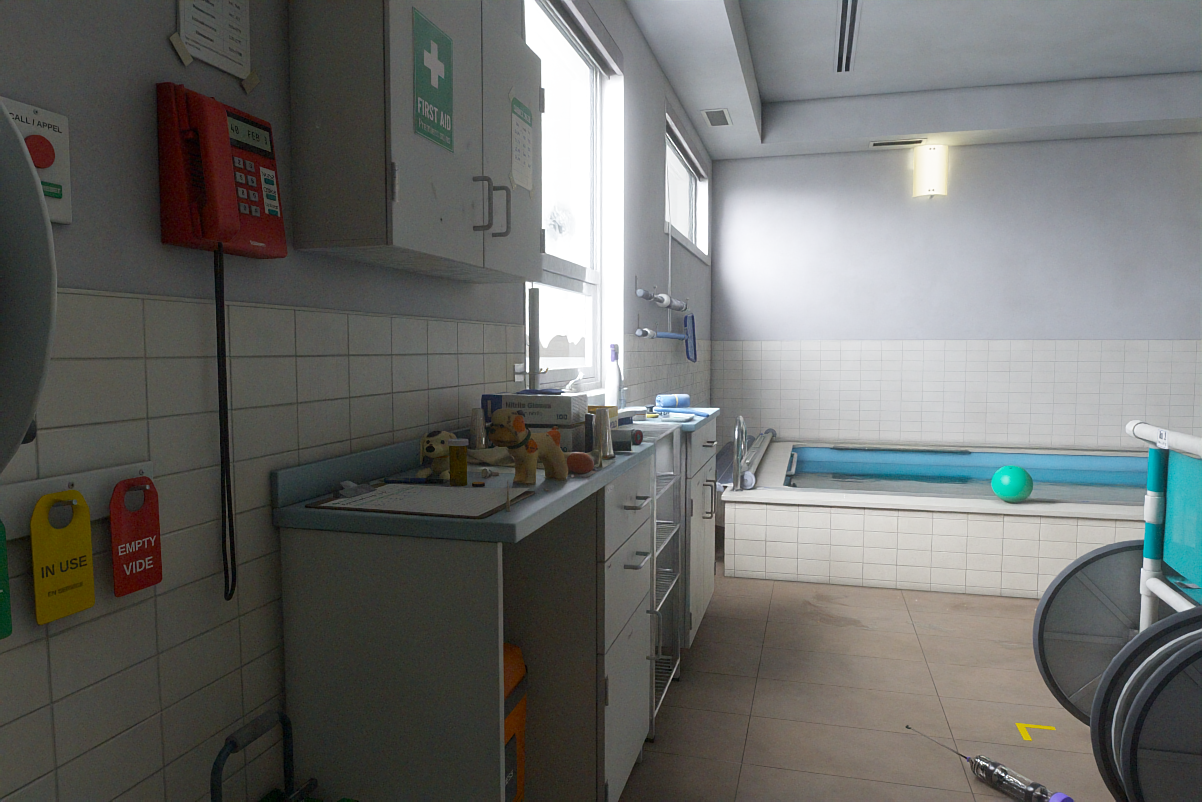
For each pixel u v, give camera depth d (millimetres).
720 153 6196
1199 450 1736
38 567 839
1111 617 2267
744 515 3942
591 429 1879
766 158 6306
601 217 3517
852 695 2611
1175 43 4654
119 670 979
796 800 1999
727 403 6520
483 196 1592
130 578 955
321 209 1283
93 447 939
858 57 4941
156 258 1030
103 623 955
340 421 1436
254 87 1203
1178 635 1708
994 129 5481
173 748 1065
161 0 1026
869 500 3810
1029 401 5912
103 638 956
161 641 1043
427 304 1759
